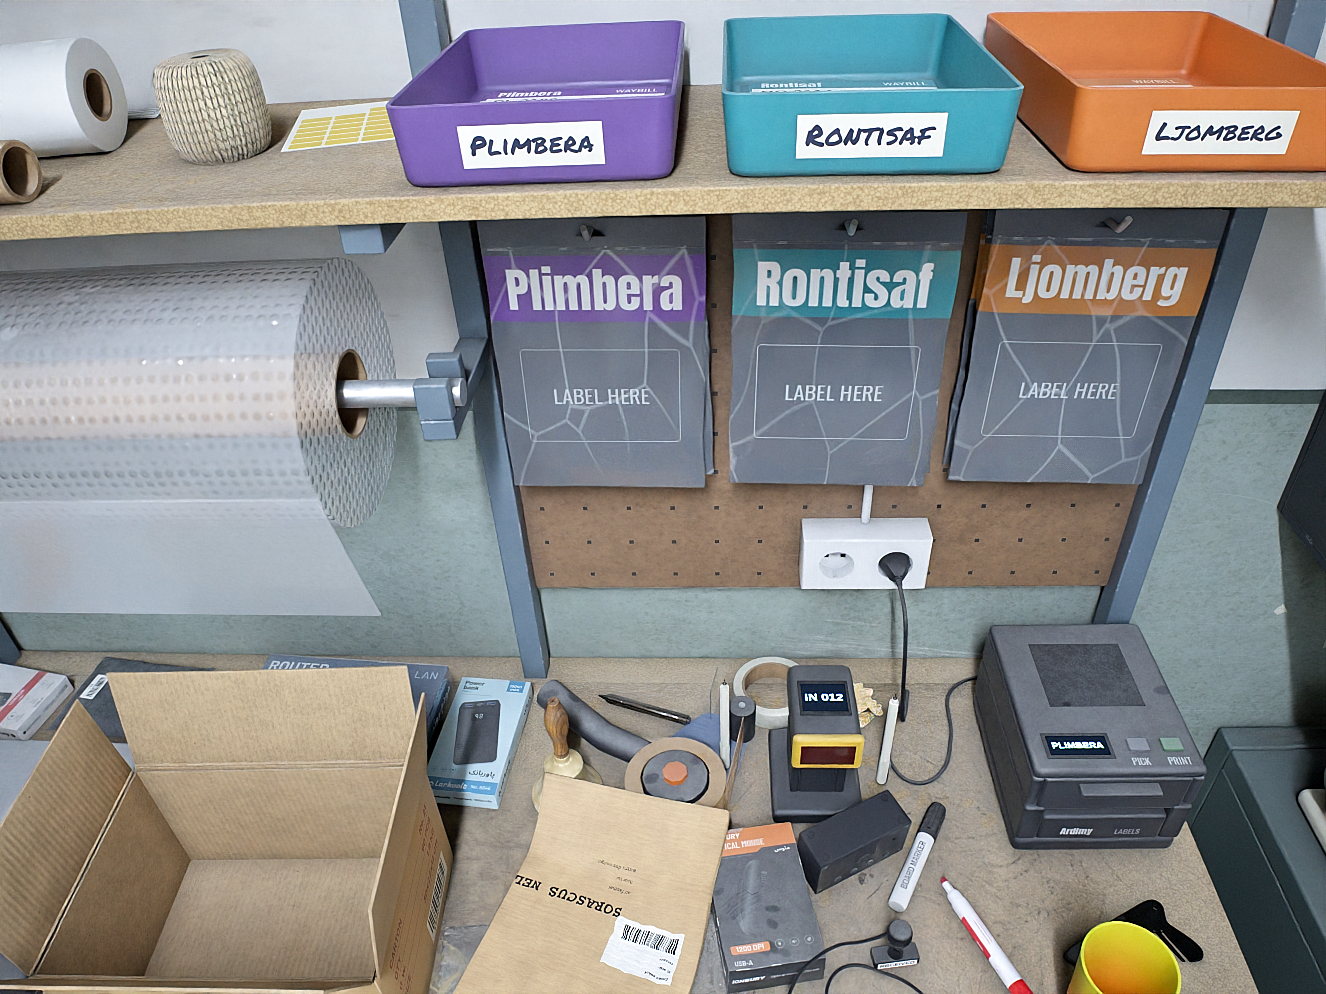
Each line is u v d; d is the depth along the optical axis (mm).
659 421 940
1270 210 863
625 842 996
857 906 958
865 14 783
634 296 859
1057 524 1068
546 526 1104
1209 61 739
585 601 1203
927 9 778
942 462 1003
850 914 952
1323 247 881
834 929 940
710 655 1252
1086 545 1085
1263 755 1242
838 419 929
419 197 610
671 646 1245
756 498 1066
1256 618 1171
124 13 805
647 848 984
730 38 773
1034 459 948
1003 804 1020
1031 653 1037
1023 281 837
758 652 1244
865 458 955
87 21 809
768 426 939
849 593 1175
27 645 1309
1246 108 559
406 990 833
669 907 945
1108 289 835
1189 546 1107
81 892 832
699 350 892
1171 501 1014
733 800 1068
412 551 1166
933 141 583
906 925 877
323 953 934
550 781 1033
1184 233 802
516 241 835
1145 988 811
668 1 785
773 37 775
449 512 1126
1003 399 908
